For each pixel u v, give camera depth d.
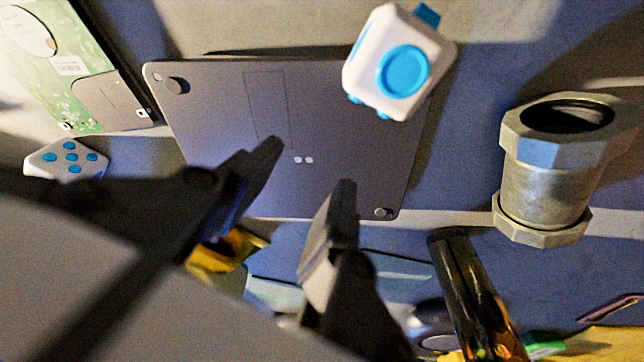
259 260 0.282
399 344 0.059
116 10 0.122
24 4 0.115
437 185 0.187
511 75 0.130
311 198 0.178
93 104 0.148
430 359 0.519
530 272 0.262
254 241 0.255
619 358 0.421
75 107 0.150
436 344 0.331
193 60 0.120
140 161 0.190
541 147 0.113
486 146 0.161
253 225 0.237
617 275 0.255
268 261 0.282
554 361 0.456
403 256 0.257
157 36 0.129
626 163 0.163
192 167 0.065
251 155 0.079
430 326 0.304
